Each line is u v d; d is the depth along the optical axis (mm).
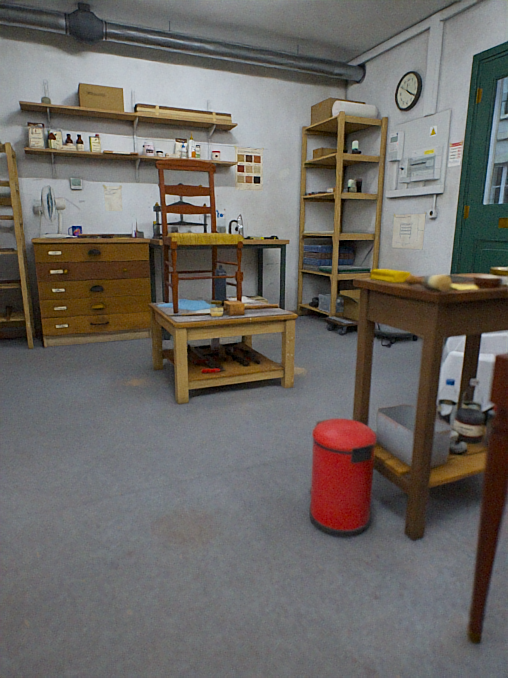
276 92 4435
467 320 1299
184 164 2875
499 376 913
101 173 3970
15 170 3664
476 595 1029
